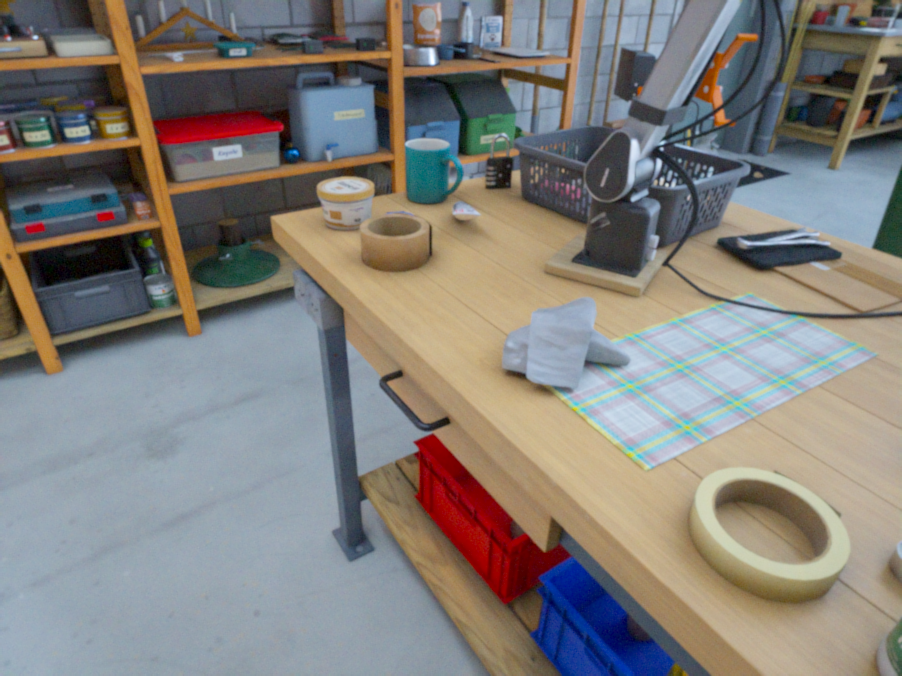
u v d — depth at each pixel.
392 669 1.126
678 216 0.879
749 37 1.972
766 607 0.393
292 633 1.183
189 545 1.356
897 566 0.413
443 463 1.226
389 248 0.794
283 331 2.150
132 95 1.678
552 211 1.026
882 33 3.577
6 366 1.936
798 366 0.633
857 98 3.804
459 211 0.892
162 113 2.196
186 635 1.174
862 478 0.496
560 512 0.493
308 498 1.483
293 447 1.638
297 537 1.381
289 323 2.199
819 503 0.439
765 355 0.650
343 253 0.862
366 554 1.345
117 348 2.038
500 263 0.843
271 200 2.578
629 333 0.687
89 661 1.126
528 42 2.926
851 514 0.462
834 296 0.767
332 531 1.391
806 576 0.385
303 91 2.001
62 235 1.766
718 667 0.386
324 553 1.345
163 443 1.641
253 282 2.205
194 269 2.274
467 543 1.101
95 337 2.094
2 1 1.581
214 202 2.449
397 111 2.148
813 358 0.647
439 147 1.055
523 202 1.062
